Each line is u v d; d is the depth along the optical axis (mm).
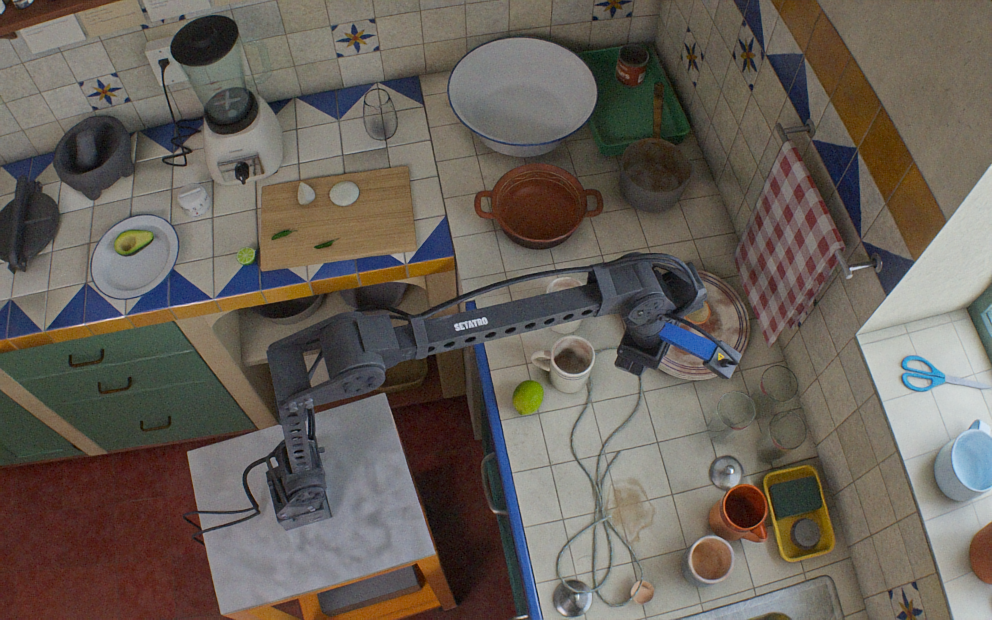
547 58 1825
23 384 1793
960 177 884
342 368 897
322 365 2374
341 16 1693
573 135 1806
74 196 1759
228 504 1361
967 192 875
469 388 2155
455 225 1689
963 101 845
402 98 1871
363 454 1408
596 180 1742
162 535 2242
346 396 938
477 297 1603
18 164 1818
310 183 1730
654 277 1037
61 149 1678
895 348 1214
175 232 1665
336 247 1646
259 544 1326
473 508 2286
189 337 1755
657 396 1492
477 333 964
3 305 1614
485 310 980
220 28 1486
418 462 2357
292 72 1810
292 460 1129
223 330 1852
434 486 2320
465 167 1764
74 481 2320
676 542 1353
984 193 878
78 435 2125
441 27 1783
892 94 998
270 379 2311
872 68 1033
